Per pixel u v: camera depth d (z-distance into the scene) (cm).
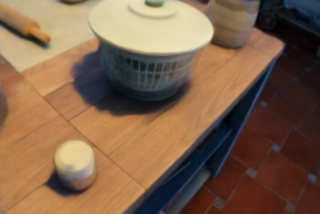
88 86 56.8
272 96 216.2
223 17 71.6
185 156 51.0
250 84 68.7
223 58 73.5
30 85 54.3
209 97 60.2
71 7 83.9
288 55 275.6
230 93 62.4
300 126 194.4
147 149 47.1
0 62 58.3
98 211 37.3
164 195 86.3
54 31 71.4
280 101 213.0
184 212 132.3
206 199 139.6
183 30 47.0
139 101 55.8
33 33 64.2
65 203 37.2
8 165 39.7
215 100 59.7
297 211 140.1
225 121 116.3
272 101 211.2
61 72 58.8
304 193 149.9
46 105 50.8
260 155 167.7
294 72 251.4
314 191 151.7
